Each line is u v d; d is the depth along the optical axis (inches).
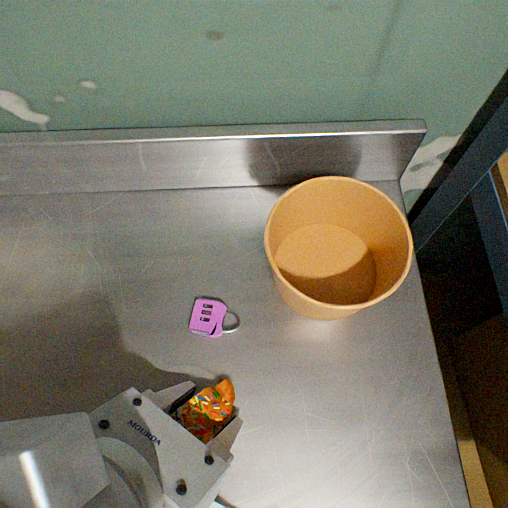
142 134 15.12
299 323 15.95
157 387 14.94
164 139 15.10
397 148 16.37
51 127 16.17
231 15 12.49
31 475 7.32
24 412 14.50
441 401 15.05
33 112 15.41
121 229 17.18
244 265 16.75
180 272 16.56
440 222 20.35
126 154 15.63
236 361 15.35
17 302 15.92
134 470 9.90
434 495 13.93
